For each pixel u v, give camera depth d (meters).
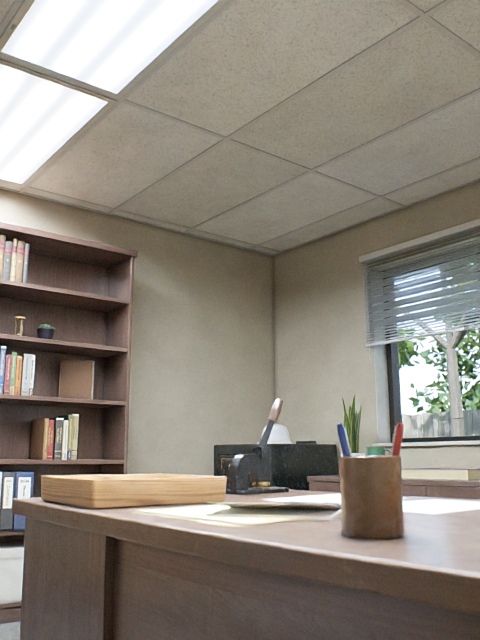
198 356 4.510
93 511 1.142
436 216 3.923
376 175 3.654
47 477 1.355
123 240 4.286
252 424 4.709
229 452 4.238
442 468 3.365
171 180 3.722
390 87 2.763
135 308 4.254
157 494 1.277
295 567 0.705
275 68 2.628
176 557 0.978
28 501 1.370
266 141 3.256
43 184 3.763
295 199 4.005
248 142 3.266
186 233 4.608
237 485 1.635
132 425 4.089
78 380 3.699
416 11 2.265
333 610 0.716
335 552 0.668
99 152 3.367
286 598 0.778
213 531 0.855
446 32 2.379
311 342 4.659
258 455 1.702
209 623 0.892
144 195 3.937
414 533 0.816
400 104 2.900
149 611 1.019
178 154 3.397
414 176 3.664
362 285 4.337
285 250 5.002
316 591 0.741
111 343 3.976
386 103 2.893
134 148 3.326
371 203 4.066
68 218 4.056
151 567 1.031
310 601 0.746
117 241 4.256
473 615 0.582
